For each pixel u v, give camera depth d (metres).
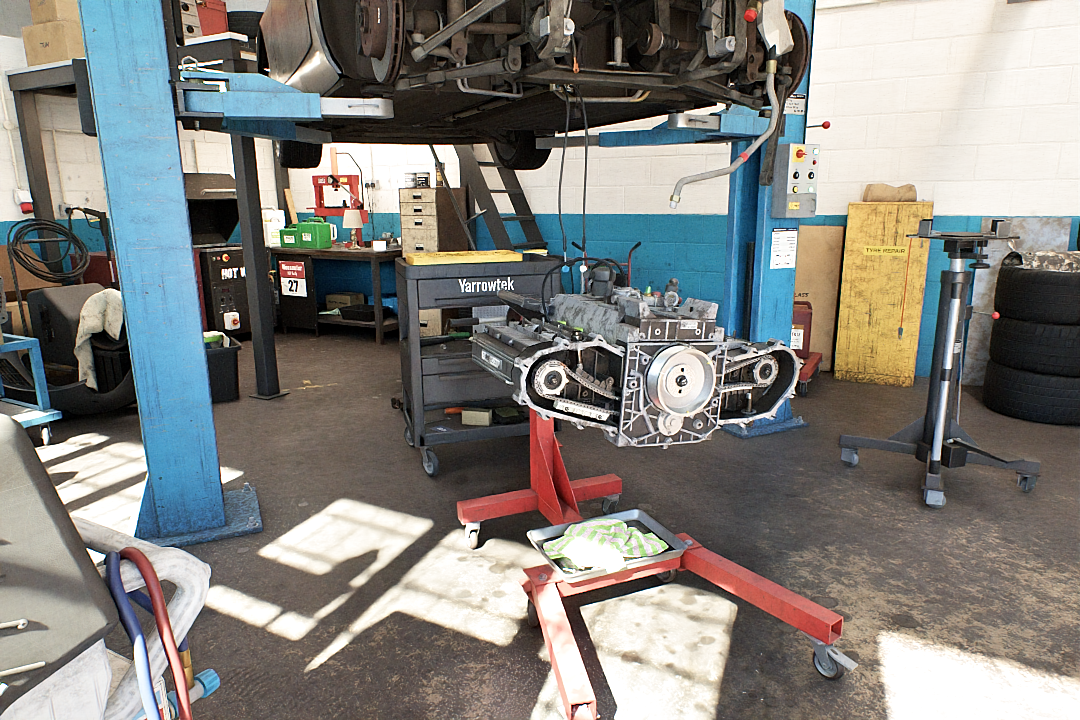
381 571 2.483
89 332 4.527
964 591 2.327
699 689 1.878
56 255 5.608
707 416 1.850
